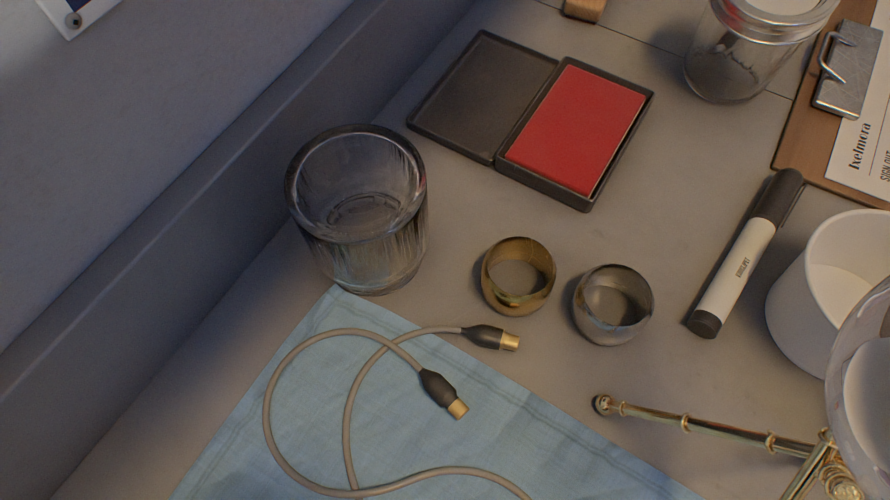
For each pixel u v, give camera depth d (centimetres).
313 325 32.9
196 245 29.3
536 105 39.7
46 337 24.3
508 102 40.5
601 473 29.1
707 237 35.7
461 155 38.7
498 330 31.7
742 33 33.8
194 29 25.2
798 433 30.1
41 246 23.6
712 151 38.8
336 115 35.4
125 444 29.9
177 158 28.0
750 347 32.3
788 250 35.2
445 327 32.1
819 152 38.2
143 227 26.8
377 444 29.8
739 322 33.0
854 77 40.5
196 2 24.7
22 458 25.6
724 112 40.4
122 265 25.9
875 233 30.9
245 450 29.7
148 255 26.6
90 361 26.5
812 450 18.9
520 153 37.0
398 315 33.2
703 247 35.3
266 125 29.8
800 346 30.4
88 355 26.2
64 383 25.7
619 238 35.6
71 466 28.9
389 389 31.1
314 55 32.1
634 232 35.8
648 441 29.9
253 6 27.7
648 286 30.9
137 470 29.3
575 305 31.5
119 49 22.5
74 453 28.6
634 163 38.3
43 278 24.4
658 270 34.6
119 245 26.4
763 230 33.9
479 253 35.2
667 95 41.2
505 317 33.2
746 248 33.4
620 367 31.8
